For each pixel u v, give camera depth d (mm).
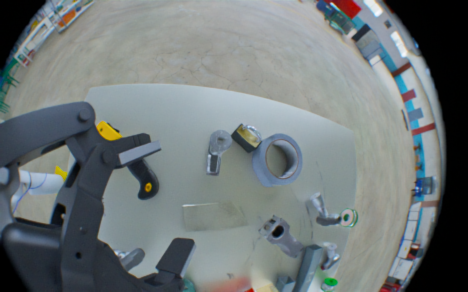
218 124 318
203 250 276
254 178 311
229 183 304
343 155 360
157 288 56
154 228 271
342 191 342
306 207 318
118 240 253
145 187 257
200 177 298
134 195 275
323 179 336
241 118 327
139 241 261
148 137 82
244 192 305
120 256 215
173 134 303
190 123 311
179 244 105
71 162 259
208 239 282
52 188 327
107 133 262
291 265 292
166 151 297
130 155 61
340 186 343
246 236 292
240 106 331
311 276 253
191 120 312
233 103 330
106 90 297
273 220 289
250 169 313
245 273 277
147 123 300
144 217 272
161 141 298
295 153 288
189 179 295
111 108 293
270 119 337
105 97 294
